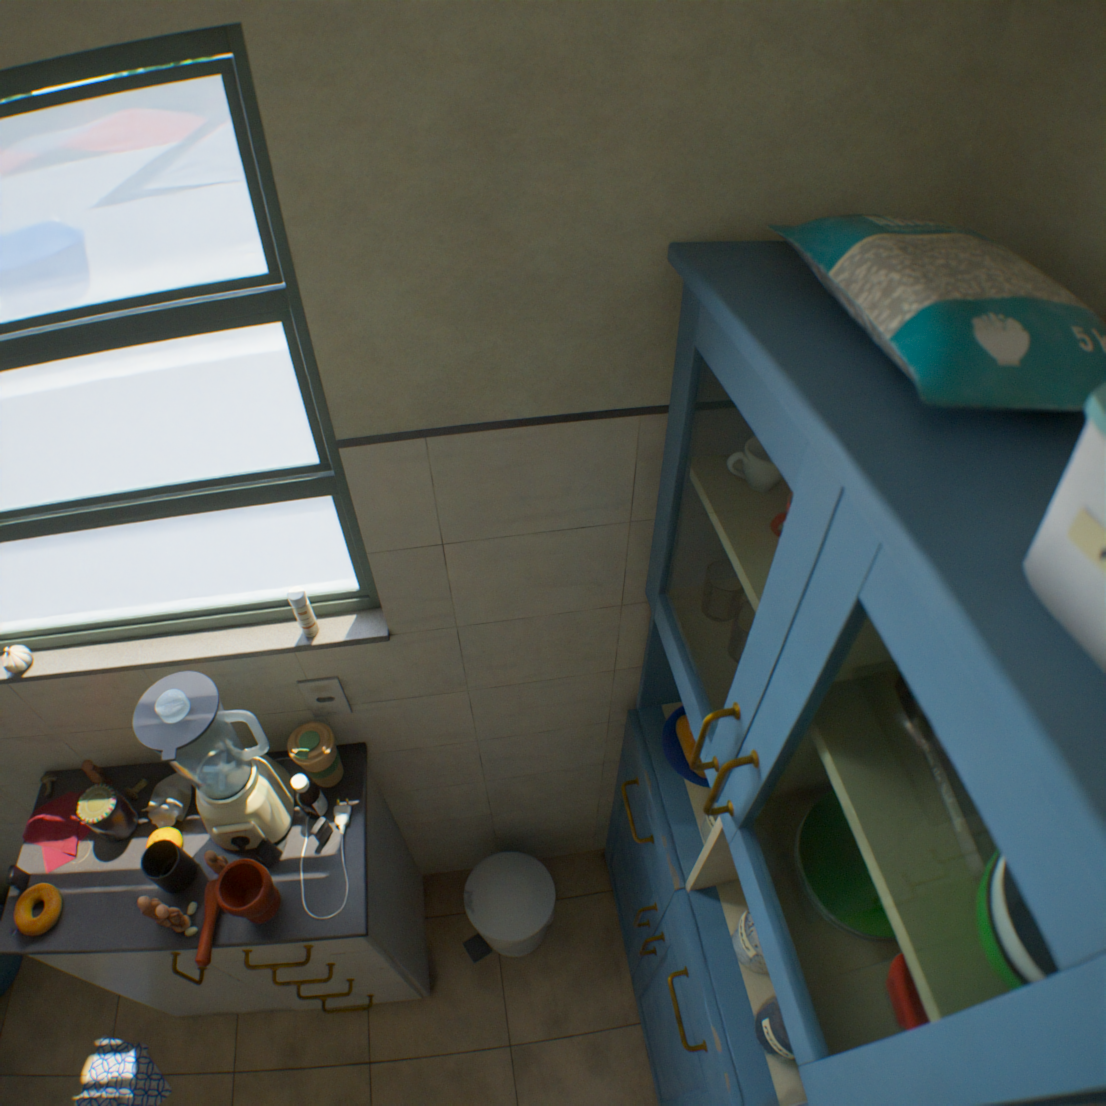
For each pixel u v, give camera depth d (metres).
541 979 1.780
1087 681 0.296
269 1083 1.565
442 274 0.732
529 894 1.656
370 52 0.557
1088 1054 0.257
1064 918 0.278
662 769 1.262
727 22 0.577
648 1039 1.537
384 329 0.768
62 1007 1.662
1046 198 0.601
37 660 1.099
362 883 1.175
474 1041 1.661
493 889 1.666
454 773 1.551
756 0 0.564
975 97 0.645
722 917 1.057
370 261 0.707
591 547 1.083
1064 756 0.269
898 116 0.657
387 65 0.568
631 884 1.552
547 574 1.113
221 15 0.510
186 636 1.139
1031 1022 0.297
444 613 1.142
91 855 1.191
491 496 0.977
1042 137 0.586
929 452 0.433
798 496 0.537
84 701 1.171
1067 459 0.429
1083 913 0.266
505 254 0.727
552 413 0.891
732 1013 0.947
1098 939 0.256
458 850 1.898
